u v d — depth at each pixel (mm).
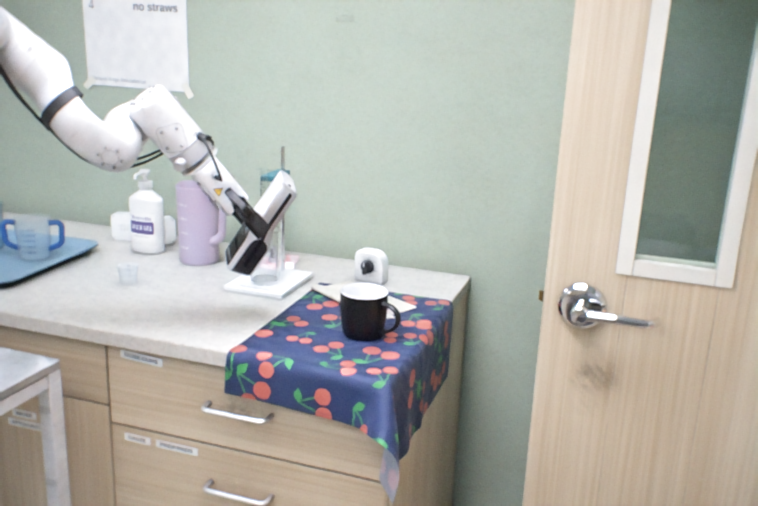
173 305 1612
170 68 1992
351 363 1373
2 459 1689
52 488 1431
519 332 1879
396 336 1498
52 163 2190
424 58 1780
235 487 1506
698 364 1399
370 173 1895
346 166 1910
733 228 1319
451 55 1759
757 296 1338
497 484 2005
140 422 1540
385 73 1819
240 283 1723
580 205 1392
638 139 1330
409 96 1815
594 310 1422
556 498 1557
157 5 1958
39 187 2226
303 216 1983
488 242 1845
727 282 1345
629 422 1468
